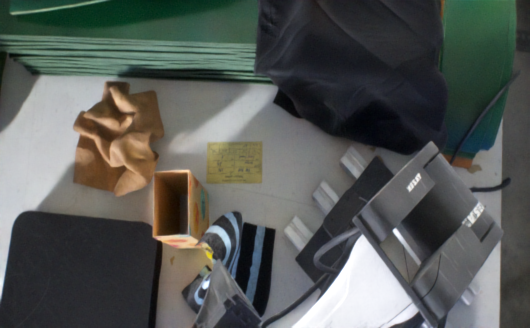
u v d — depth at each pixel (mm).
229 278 704
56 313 880
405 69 753
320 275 851
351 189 862
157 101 967
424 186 445
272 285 893
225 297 651
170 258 917
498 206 882
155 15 851
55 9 869
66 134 977
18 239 909
